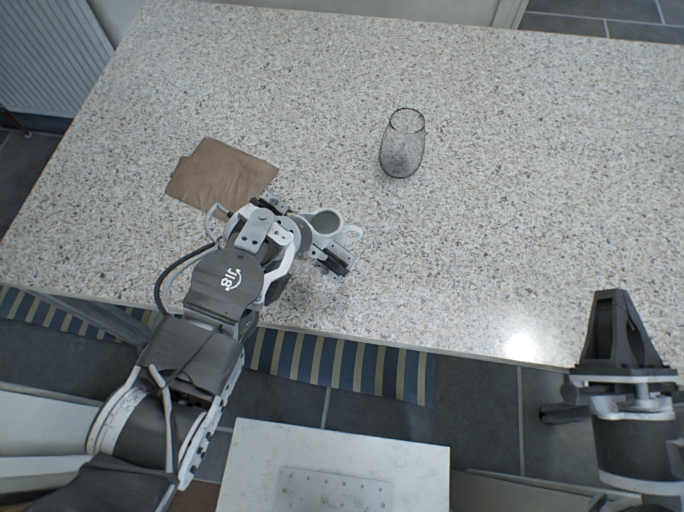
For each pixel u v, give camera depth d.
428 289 0.647
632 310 0.338
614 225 0.696
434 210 0.713
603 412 0.298
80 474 0.283
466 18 1.088
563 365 0.591
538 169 0.751
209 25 0.950
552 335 0.611
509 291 0.644
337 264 0.548
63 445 0.774
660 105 0.821
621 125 0.798
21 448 0.673
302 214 0.626
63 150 0.784
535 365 0.608
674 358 0.594
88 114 0.827
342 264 0.548
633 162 0.756
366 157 0.768
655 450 0.287
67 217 0.715
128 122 0.815
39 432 0.708
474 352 0.601
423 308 0.633
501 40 0.915
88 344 1.391
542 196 0.724
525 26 2.124
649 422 0.292
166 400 0.312
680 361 0.592
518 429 1.256
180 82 0.865
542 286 0.647
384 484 0.776
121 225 0.707
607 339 0.326
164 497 0.292
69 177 0.755
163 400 0.316
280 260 0.499
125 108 0.833
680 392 0.747
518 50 0.899
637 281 0.649
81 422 0.817
